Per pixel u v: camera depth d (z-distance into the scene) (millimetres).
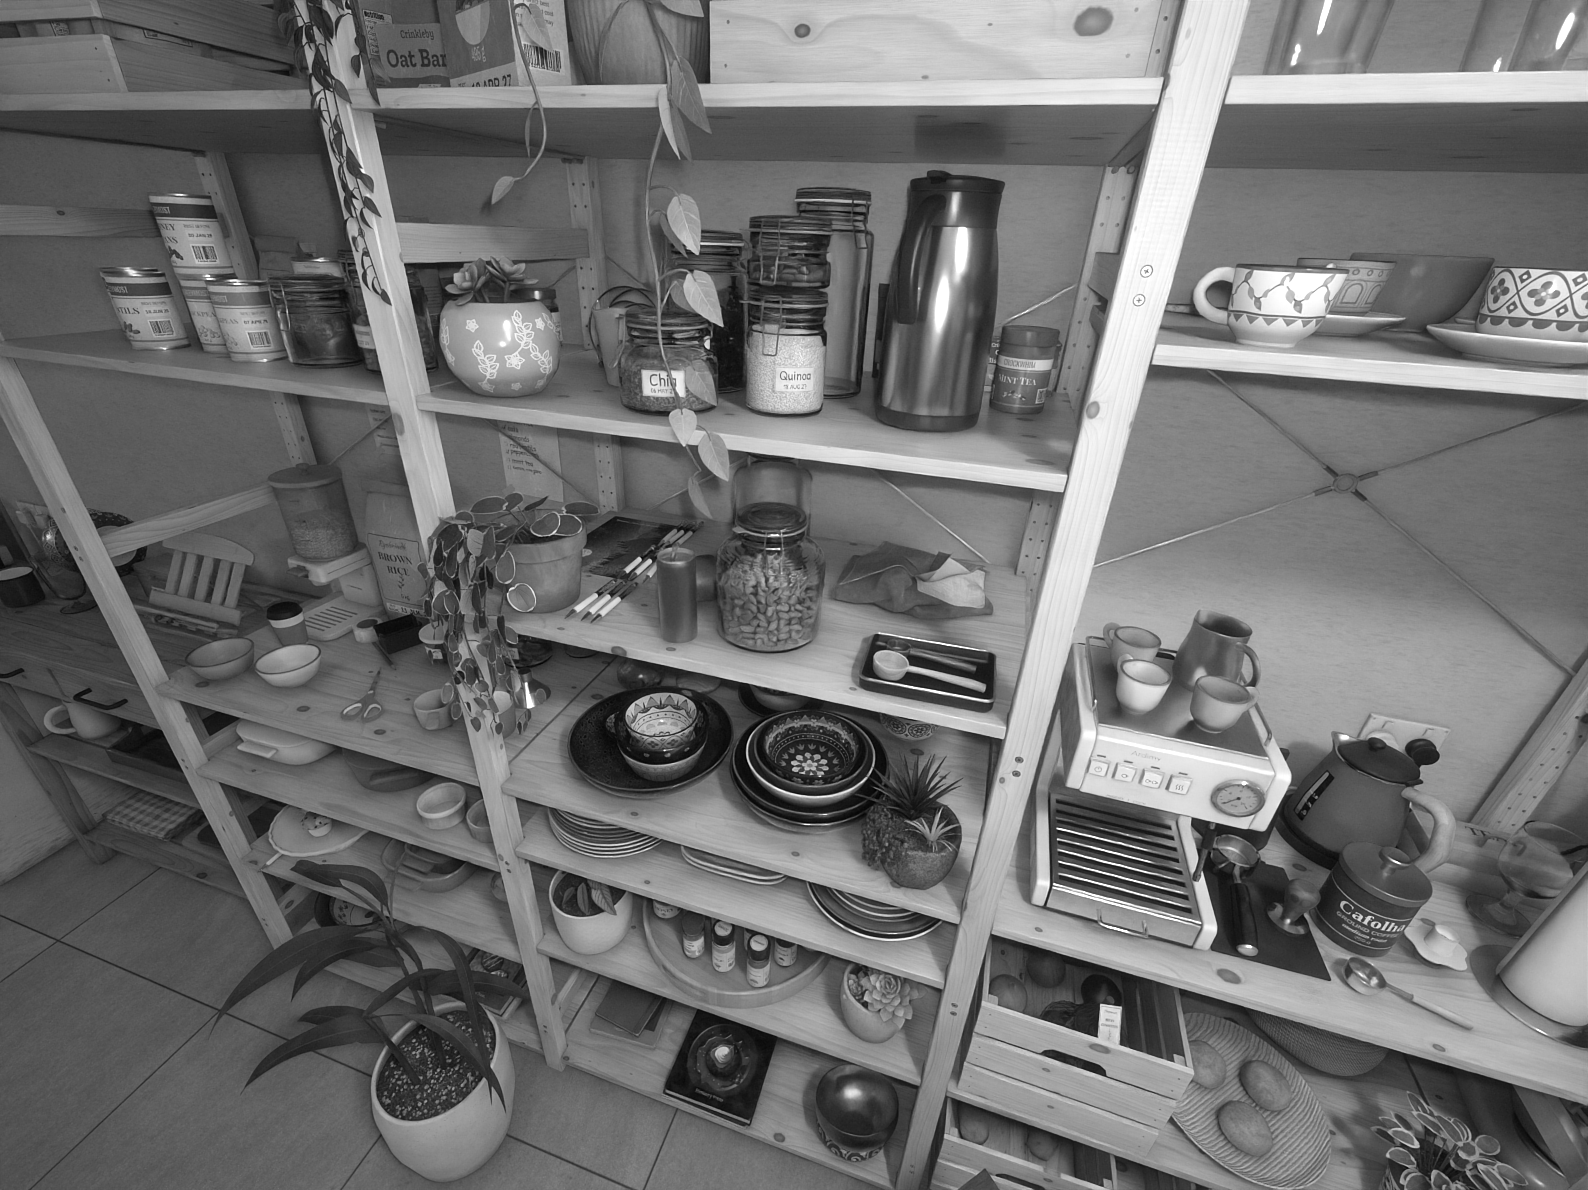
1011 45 565
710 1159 1499
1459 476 1004
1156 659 1027
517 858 1296
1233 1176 1112
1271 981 934
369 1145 1498
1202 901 970
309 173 1344
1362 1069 1221
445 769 1233
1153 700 878
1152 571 1198
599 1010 1688
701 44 679
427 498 950
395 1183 1440
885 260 1105
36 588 1797
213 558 1693
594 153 1075
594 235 1183
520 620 1018
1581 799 1153
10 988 1767
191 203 999
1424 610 1097
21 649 1615
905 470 729
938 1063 1177
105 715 1916
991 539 1260
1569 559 1009
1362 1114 1200
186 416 1756
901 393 800
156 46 878
